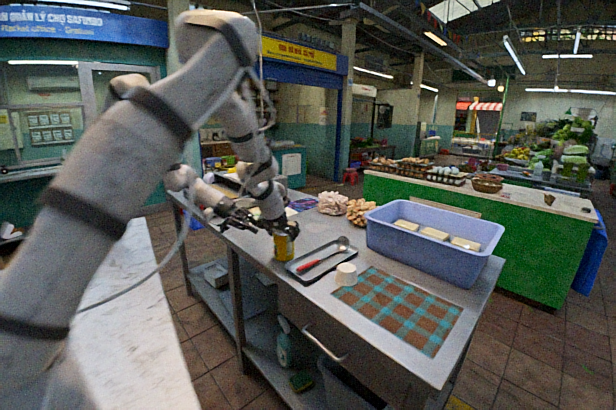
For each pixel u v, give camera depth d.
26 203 2.588
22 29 2.077
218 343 1.541
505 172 3.034
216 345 1.526
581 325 1.569
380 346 0.542
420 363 0.497
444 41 5.993
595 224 1.554
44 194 0.206
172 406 0.399
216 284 1.715
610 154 6.663
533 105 8.026
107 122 0.239
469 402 1.165
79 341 0.509
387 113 7.938
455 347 0.531
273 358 1.221
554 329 1.568
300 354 1.246
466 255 0.692
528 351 1.424
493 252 1.941
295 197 1.588
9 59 2.179
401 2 6.463
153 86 0.263
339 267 0.770
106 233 0.231
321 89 5.511
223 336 1.595
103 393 0.406
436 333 0.571
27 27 2.102
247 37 0.329
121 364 0.467
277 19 6.316
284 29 6.531
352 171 5.352
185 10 2.736
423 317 0.622
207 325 1.679
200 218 1.260
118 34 2.686
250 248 0.963
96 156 0.226
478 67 8.579
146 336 0.540
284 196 0.818
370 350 0.558
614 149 6.195
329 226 1.168
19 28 2.056
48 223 0.200
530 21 7.488
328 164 5.802
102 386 0.419
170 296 1.947
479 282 0.756
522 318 1.698
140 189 0.257
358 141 5.925
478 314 0.625
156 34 2.953
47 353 0.200
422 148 8.261
